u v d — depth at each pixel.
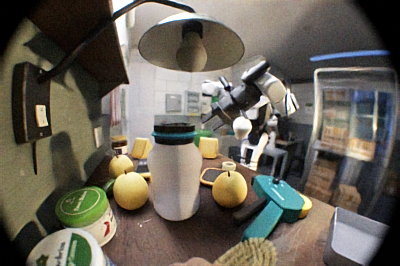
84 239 0.075
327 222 0.141
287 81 2.488
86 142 0.324
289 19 0.789
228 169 0.444
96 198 0.147
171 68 0.267
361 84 1.017
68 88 0.198
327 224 0.137
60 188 0.156
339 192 0.634
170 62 0.253
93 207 0.126
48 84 0.106
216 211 0.239
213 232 0.182
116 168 0.303
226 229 0.188
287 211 0.176
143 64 1.821
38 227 0.067
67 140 0.209
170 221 0.206
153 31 0.144
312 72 1.879
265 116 0.773
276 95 0.320
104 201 0.147
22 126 0.065
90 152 0.352
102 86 0.435
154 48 0.196
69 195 0.132
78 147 0.265
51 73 0.090
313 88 2.094
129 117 1.919
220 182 0.246
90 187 0.170
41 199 0.095
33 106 0.080
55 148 0.159
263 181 0.285
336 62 1.137
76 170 0.239
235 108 0.367
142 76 1.867
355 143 0.515
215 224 0.202
